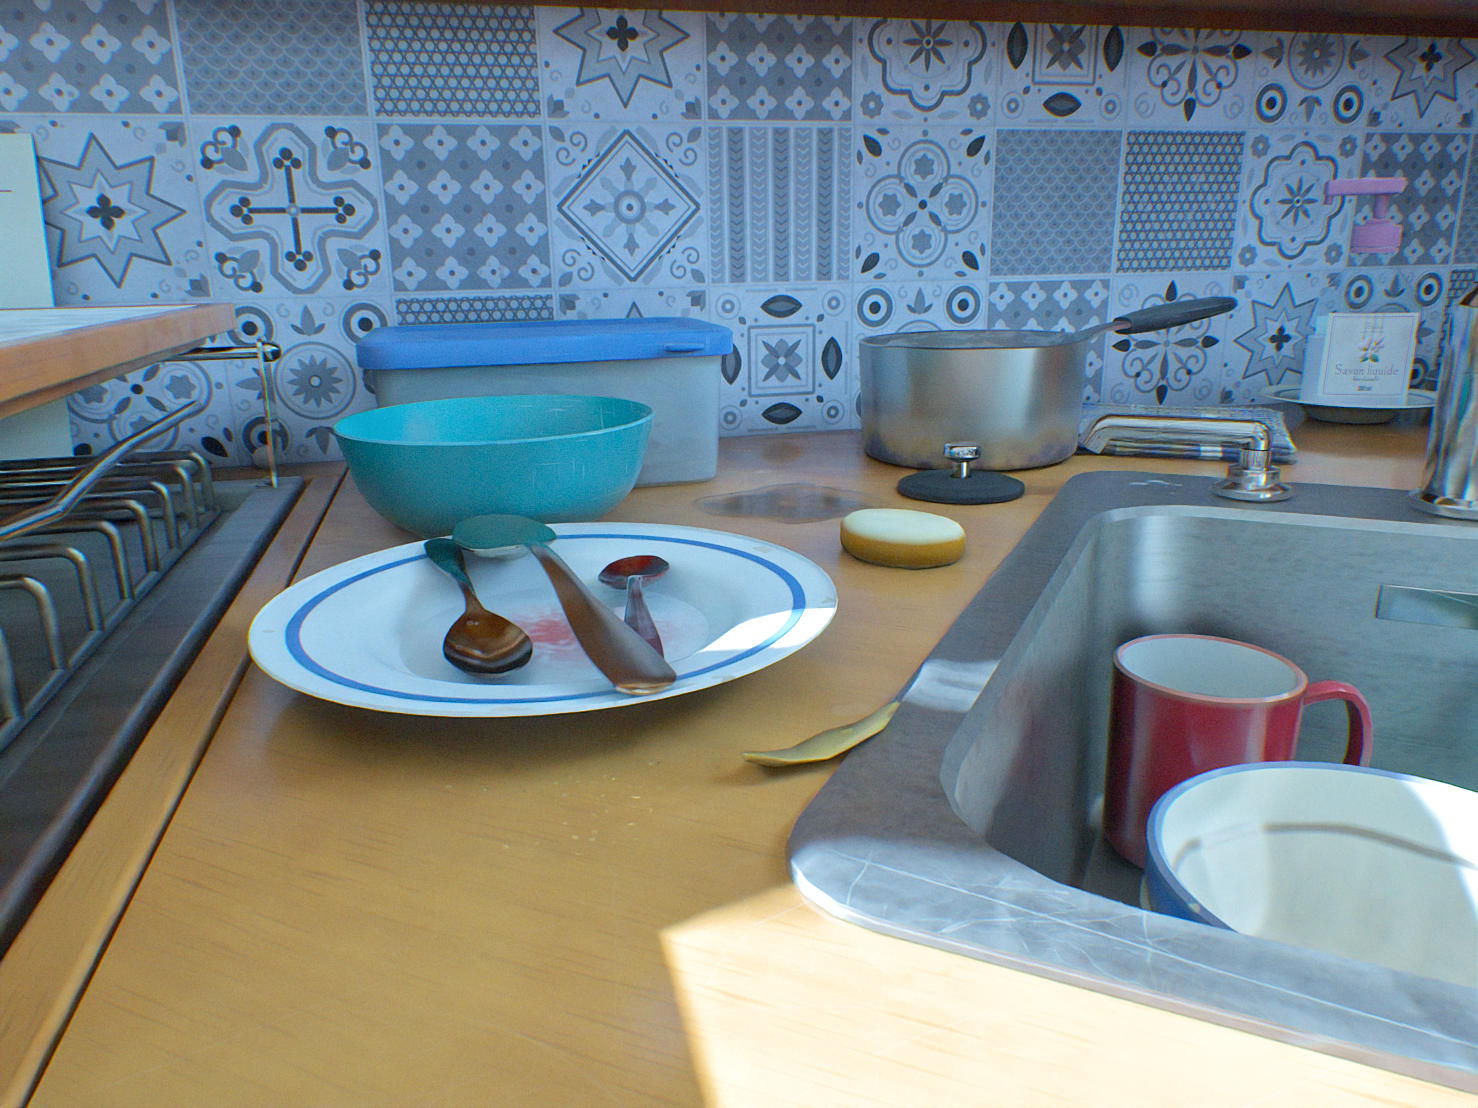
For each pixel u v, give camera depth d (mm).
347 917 219
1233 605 535
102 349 392
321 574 390
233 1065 179
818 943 208
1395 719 513
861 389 681
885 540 448
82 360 372
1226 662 514
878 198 755
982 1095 170
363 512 566
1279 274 852
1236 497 545
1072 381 632
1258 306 856
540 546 365
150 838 251
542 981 199
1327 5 767
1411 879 349
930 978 197
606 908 220
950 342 742
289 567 469
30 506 467
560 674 329
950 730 292
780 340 766
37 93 616
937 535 447
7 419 630
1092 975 193
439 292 700
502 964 204
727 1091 172
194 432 687
